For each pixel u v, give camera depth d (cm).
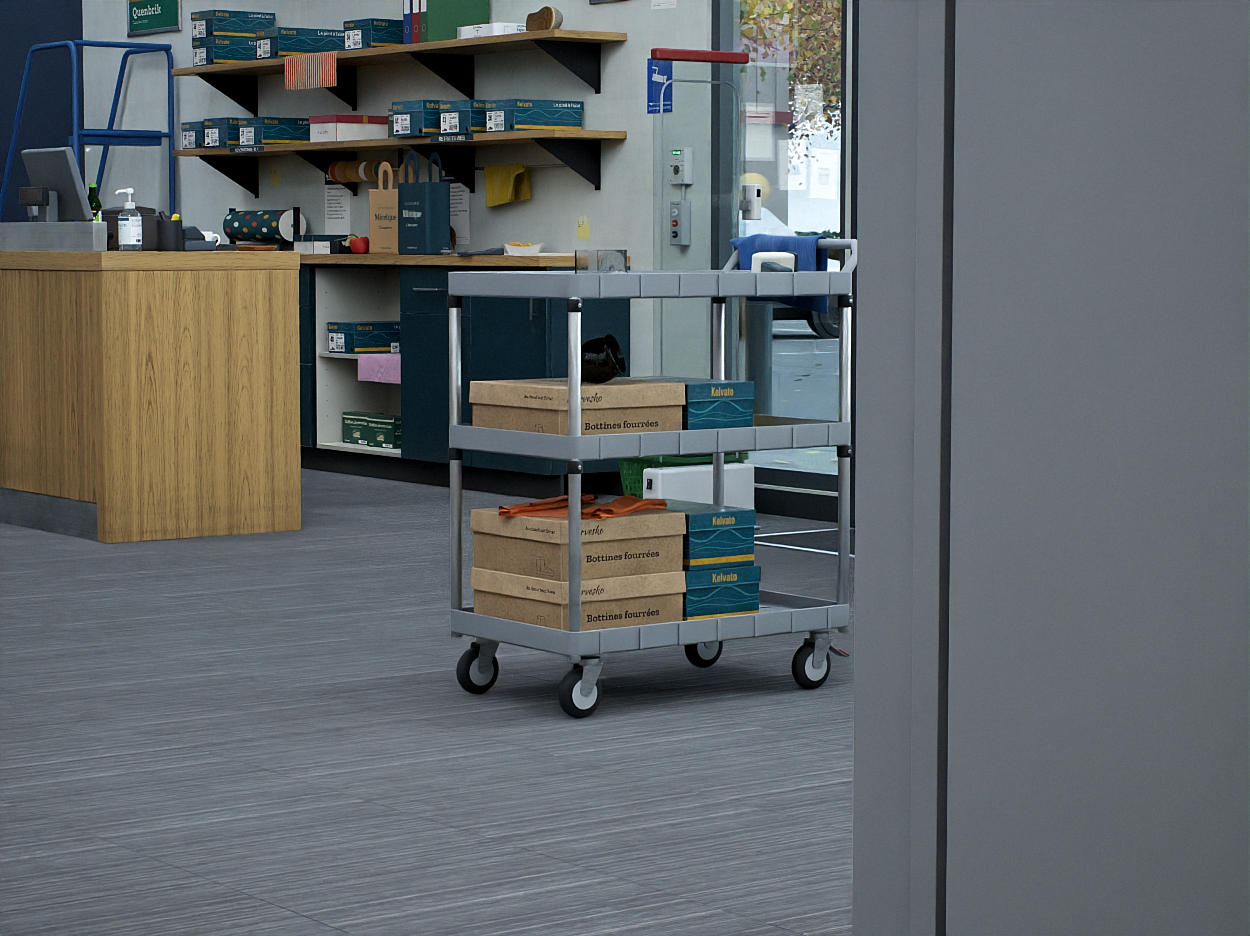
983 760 192.9
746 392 582.2
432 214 1069.9
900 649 206.3
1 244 931.9
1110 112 179.2
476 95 1107.6
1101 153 180.1
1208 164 172.1
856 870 211.5
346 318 1154.7
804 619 586.2
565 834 448.2
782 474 970.3
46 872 421.0
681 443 562.9
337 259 1119.3
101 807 469.3
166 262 883.6
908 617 205.4
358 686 596.9
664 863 427.3
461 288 575.7
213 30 1211.2
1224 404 171.9
